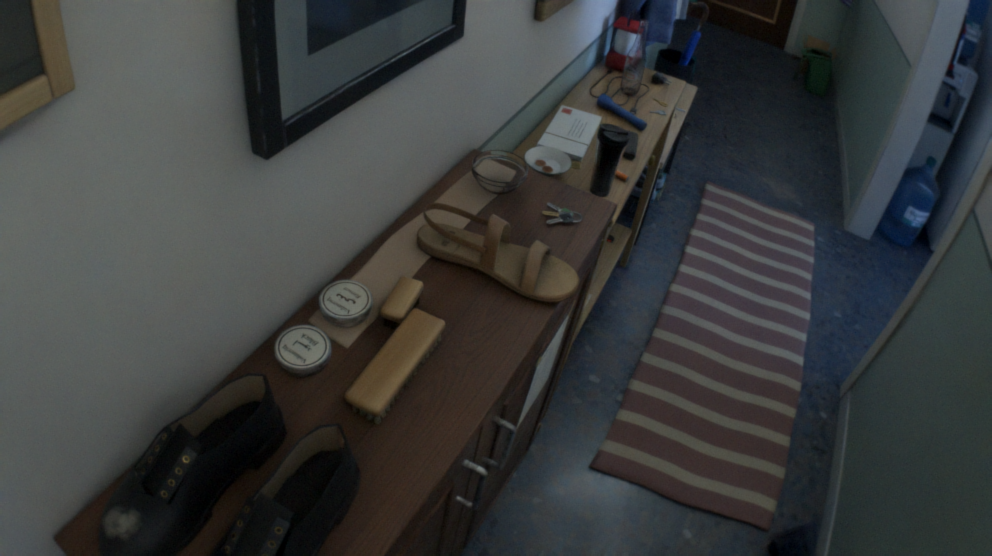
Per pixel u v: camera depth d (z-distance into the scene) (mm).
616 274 2223
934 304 1256
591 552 1317
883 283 2212
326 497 510
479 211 1016
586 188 1297
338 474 529
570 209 1037
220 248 624
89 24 388
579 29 1562
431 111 967
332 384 709
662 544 1325
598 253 1122
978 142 2071
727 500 1415
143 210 505
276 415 611
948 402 954
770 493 1419
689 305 2088
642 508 1426
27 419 419
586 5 1547
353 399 657
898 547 834
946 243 1287
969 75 2100
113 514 474
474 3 963
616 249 2059
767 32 4562
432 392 714
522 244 955
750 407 1701
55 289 429
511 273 879
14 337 394
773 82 3927
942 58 1894
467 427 674
